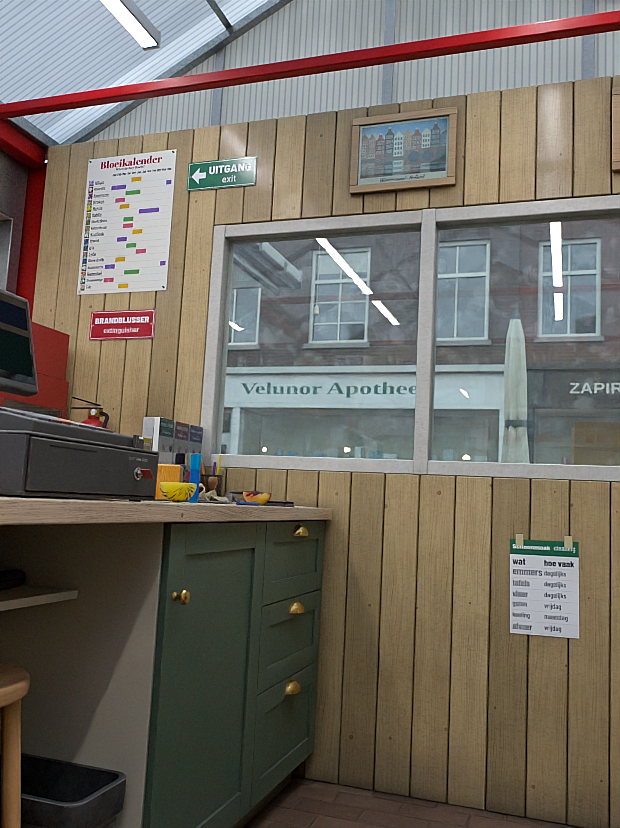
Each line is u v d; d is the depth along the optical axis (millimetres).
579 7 2735
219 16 3085
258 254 5597
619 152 2482
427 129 2720
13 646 1700
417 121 2737
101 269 3107
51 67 2976
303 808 2321
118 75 3154
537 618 2394
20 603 1491
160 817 1582
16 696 1284
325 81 3029
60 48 2913
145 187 3090
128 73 3166
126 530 1646
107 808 1469
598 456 2699
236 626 1957
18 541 1732
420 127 2730
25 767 1627
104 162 3173
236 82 2487
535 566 2417
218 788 1865
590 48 2690
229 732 1923
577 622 2355
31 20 2750
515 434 4423
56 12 2763
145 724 1572
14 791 1346
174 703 1650
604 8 2705
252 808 2228
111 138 3334
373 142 2782
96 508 1314
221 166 2984
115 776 1557
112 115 3293
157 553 1614
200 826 1758
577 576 2373
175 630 1635
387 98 2918
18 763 1356
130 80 3206
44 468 1217
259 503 2076
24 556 1722
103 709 1607
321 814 2287
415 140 2730
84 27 2871
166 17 2986
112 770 1569
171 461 2607
